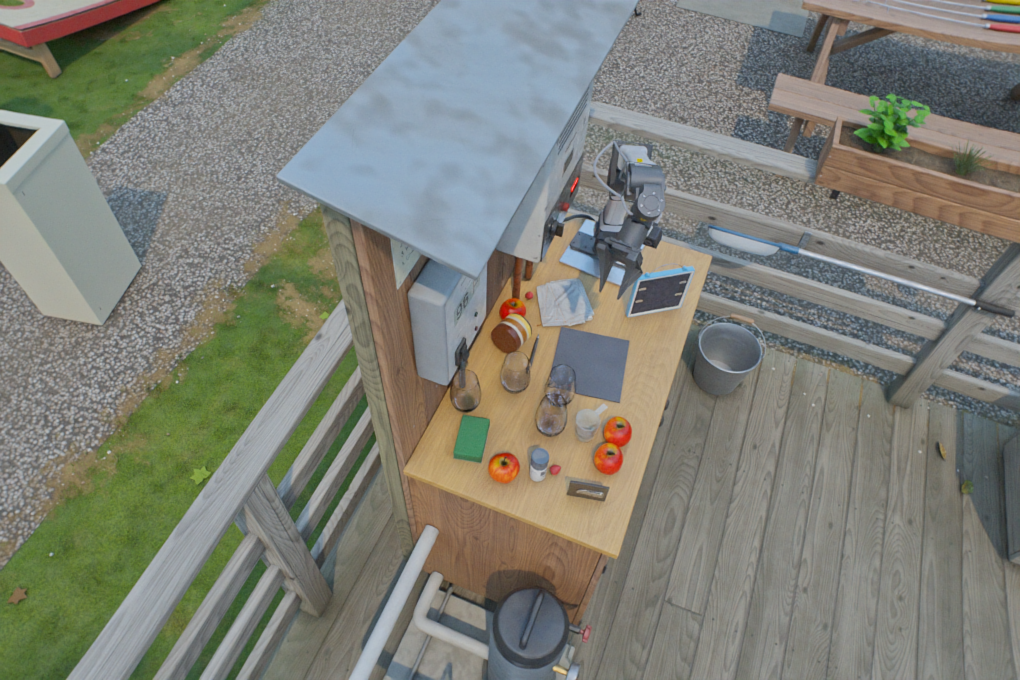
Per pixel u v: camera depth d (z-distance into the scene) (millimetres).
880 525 2531
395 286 1226
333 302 3052
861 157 2060
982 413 2841
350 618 2267
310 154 982
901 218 3529
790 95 3365
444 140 1064
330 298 3068
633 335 1919
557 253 2094
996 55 4501
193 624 1572
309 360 1717
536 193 1555
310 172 966
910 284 2347
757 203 3548
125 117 3769
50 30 3820
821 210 3537
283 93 3940
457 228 982
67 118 3747
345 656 2198
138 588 1375
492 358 1853
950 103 4169
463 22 1225
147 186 3445
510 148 1092
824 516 2544
